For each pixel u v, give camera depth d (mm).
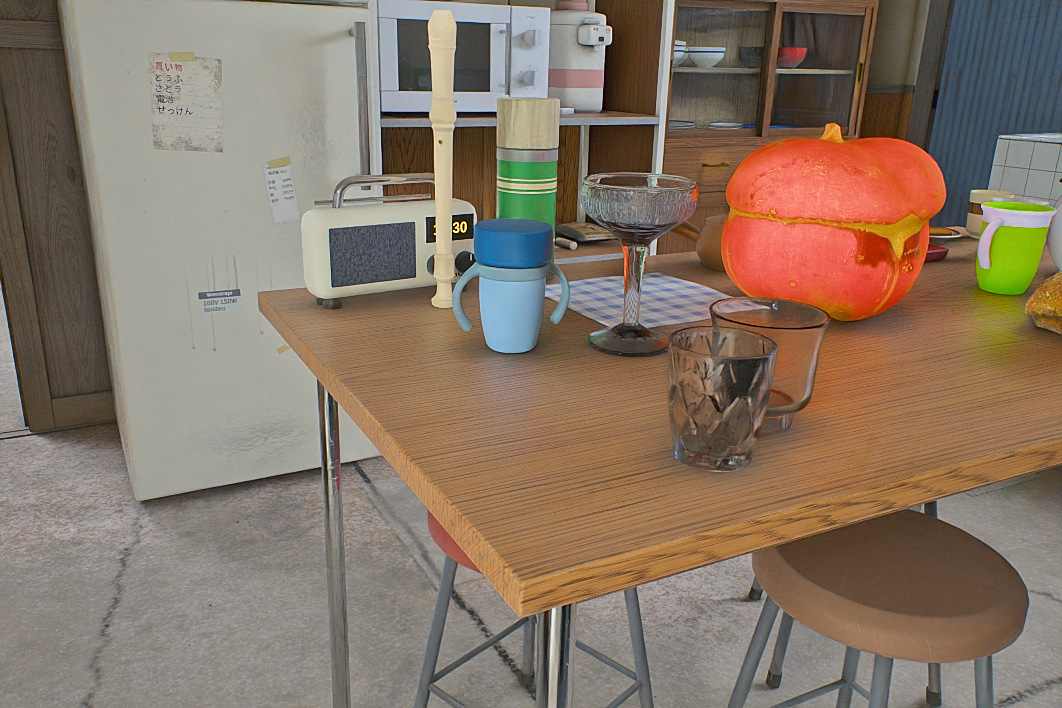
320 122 1889
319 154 1907
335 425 1125
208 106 1778
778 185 967
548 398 779
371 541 1887
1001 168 2605
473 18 2183
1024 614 963
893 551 1052
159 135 1753
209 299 1888
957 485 677
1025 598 985
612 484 623
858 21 2896
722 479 635
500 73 2257
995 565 1030
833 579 991
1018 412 776
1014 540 1965
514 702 1427
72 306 2343
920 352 933
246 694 1433
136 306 1825
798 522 603
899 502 649
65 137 2225
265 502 2041
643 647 1244
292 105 1852
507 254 844
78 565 1780
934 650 918
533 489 613
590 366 864
